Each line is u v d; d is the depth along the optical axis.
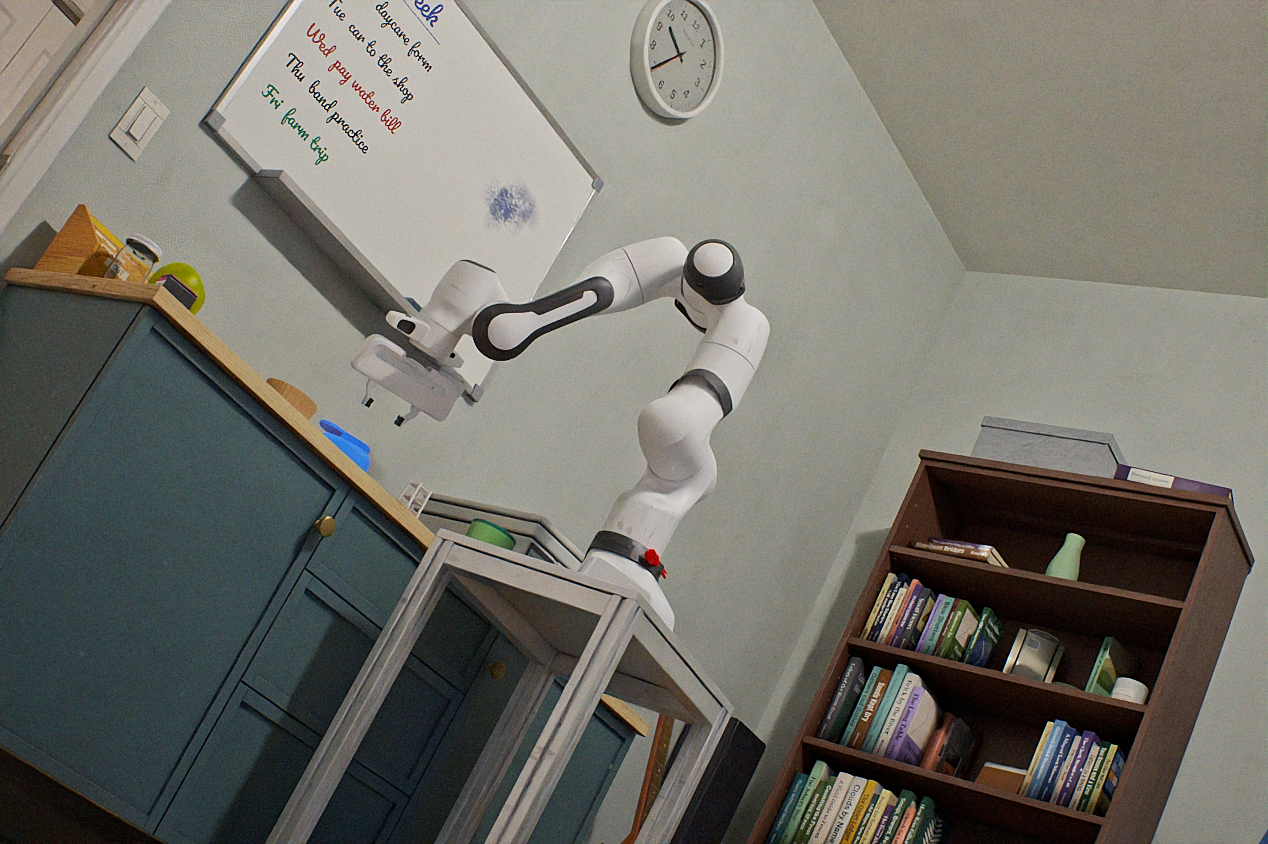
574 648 2.835
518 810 2.281
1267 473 4.096
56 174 2.638
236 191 2.930
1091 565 4.177
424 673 2.800
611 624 2.406
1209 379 4.351
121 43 2.683
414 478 3.357
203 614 2.434
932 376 4.846
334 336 3.151
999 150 4.419
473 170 3.365
